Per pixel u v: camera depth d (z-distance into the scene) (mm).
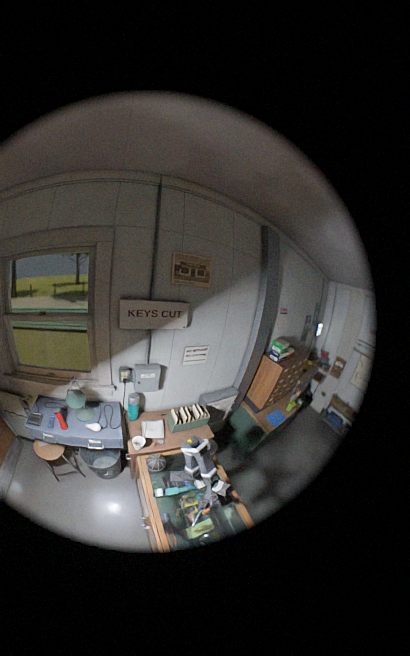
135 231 759
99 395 1011
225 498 335
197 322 993
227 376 1228
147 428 942
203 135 253
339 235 329
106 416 907
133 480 1003
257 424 1041
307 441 850
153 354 1001
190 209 758
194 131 242
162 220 759
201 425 955
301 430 1114
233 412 1467
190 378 1132
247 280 978
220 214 792
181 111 142
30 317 806
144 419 1047
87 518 436
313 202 295
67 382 943
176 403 1197
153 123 225
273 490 471
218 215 793
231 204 761
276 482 554
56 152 317
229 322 1048
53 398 953
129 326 863
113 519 489
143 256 811
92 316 877
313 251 876
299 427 1194
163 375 1070
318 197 229
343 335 1036
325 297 1483
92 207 662
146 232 771
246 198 673
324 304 1532
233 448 1248
